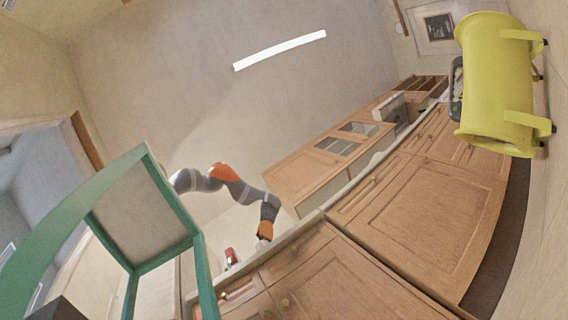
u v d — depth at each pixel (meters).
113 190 0.495
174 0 1.666
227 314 0.655
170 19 1.721
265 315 0.580
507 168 0.515
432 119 1.177
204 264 0.486
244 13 2.077
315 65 2.654
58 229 0.096
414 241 0.589
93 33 1.288
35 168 1.136
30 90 0.516
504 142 0.430
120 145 1.794
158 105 1.920
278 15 2.260
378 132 1.906
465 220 0.515
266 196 1.222
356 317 0.481
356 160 1.764
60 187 1.416
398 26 2.812
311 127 2.838
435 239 0.542
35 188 1.151
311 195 1.567
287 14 2.305
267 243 0.950
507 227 0.392
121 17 1.420
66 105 1.063
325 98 2.839
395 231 0.671
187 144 2.165
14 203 0.834
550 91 0.156
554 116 0.143
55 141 1.305
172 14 1.713
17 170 0.869
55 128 1.279
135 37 1.590
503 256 0.335
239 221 2.217
